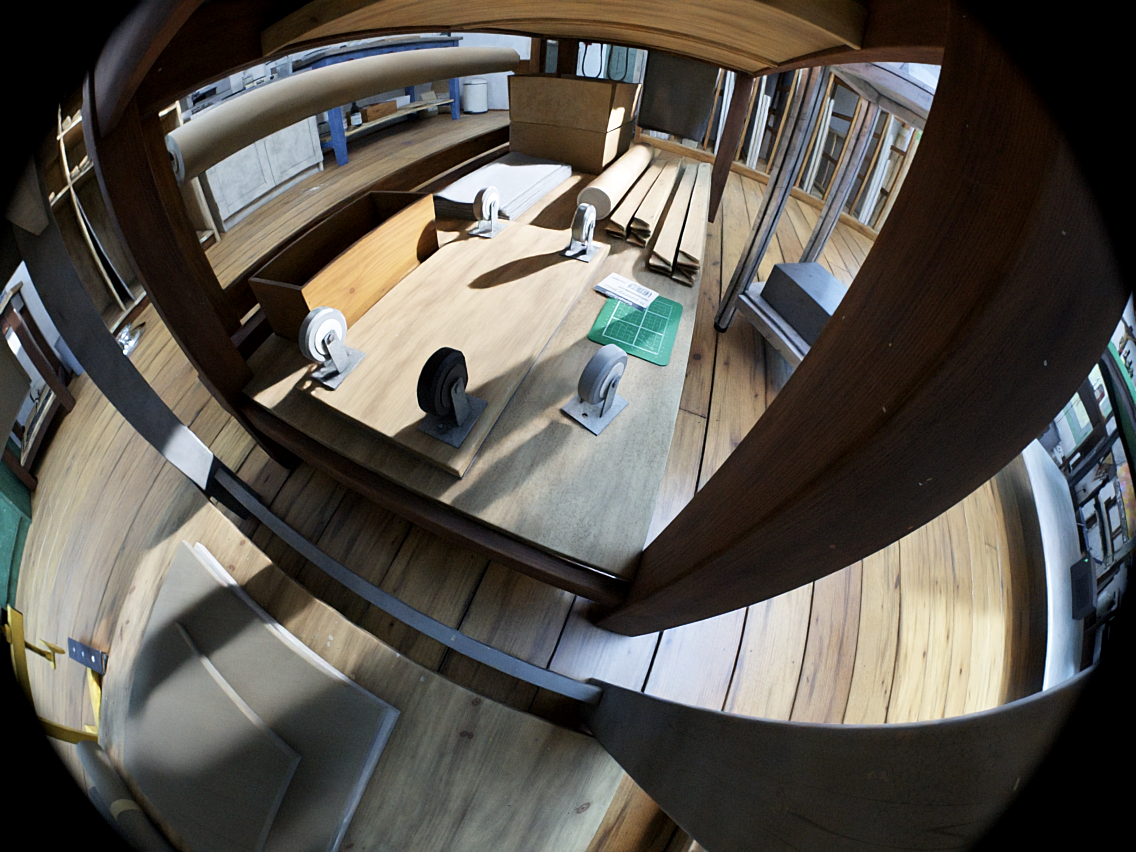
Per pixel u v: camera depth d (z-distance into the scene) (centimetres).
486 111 283.1
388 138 224.7
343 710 27.1
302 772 21.4
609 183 78.4
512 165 93.3
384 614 51.1
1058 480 46.5
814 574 15.9
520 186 82.5
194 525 38.9
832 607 53.9
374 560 56.0
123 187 13.3
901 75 19.3
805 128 45.3
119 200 13.7
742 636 52.2
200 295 33.3
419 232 61.8
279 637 30.2
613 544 38.8
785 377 87.5
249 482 60.7
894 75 20.6
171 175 23.8
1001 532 59.9
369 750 25.8
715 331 94.9
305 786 20.3
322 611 36.5
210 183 106.8
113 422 62.8
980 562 55.1
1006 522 62.0
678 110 110.3
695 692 46.8
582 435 46.4
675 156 212.4
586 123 89.8
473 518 40.3
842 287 74.2
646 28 42.1
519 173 88.8
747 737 10.2
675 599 26.9
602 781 28.3
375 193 61.6
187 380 74.7
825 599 54.9
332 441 43.3
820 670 47.0
